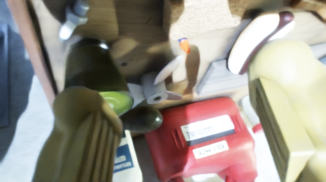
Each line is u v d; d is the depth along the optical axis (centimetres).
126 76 39.4
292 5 36.5
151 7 28.0
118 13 27.1
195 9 26.8
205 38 37.5
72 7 23.4
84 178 6.7
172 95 44.9
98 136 8.2
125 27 29.5
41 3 22.8
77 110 8.0
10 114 64.4
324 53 62.2
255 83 7.6
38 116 66.1
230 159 54.7
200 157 51.6
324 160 5.0
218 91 55.2
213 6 27.4
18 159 58.9
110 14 26.9
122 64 36.1
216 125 57.6
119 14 27.3
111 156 8.7
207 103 60.4
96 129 8.1
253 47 37.1
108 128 9.1
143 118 47.0
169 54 38.1
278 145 6.1
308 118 5.7
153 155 58.2
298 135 5.5
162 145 53.1
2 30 77.9
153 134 55.8
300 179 6.1
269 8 36.2
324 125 5.7
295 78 6.5
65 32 25.3
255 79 7.5
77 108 8.0
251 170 56.4
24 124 63.9
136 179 47.6
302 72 6.5
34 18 23.9
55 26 25.7
